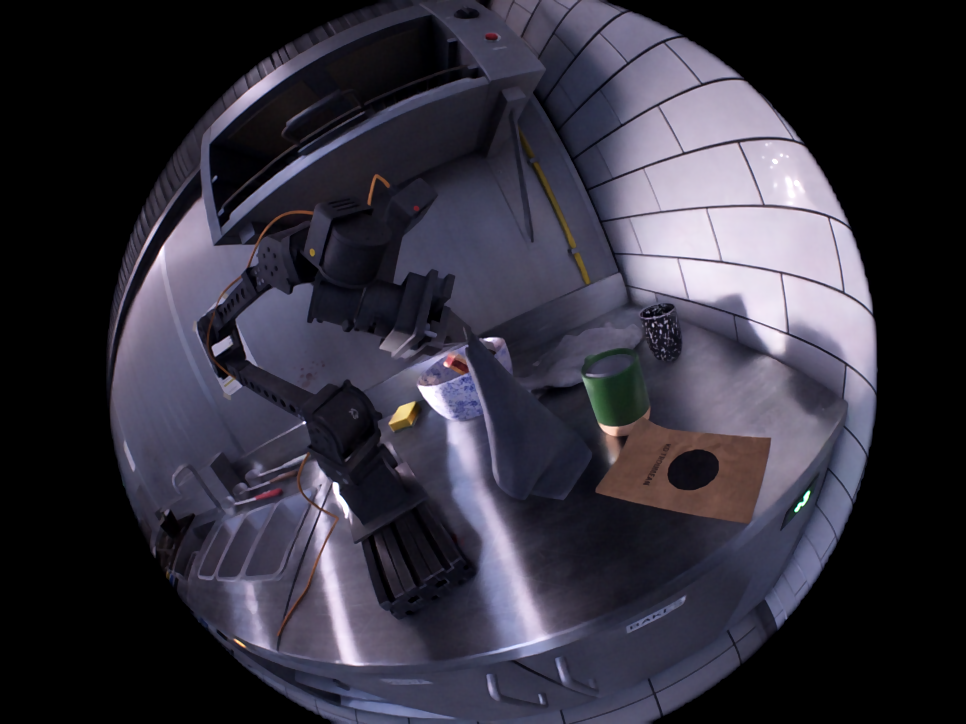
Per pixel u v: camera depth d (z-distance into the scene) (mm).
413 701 363
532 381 759
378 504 465
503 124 552
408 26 327
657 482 364
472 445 643
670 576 246
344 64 382
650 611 282
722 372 475
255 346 888
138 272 629
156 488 1006
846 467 227
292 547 538
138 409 858
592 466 450
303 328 894
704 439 379
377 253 270
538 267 918
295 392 467
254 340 882
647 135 472
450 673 291
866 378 165
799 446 264
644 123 453
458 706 384
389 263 333
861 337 171
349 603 366
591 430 524
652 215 631
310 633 312
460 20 309
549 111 755
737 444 338
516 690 346
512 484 406
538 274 924
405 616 325
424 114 426
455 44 359
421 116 429
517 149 579
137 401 845
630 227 755
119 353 729
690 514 299
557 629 251
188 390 891
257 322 866
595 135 640
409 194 325
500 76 373
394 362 959
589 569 304
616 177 683
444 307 337
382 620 326
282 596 401
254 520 760
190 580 451
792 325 357
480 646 259
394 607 315
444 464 623
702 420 413
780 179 235
